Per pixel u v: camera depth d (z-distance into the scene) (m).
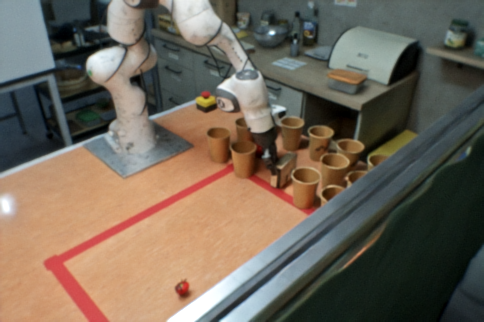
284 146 1.545
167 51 2.898
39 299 0.974
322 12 2.508
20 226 1.193
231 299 0.286
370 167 1.279
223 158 1.469
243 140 1.392
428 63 2.155
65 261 1.079
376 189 0.399
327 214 0.355
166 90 3.136
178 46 2.774
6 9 1.971
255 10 2.905
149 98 3.694
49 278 1.030
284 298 0.290
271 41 2.465
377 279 0.421
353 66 2.145
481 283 1.929
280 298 0.284
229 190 1.339
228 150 1.475
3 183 1.374
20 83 2.191
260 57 2.402
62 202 1.289
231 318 0.268
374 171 0.410
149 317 0.936
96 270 1.054
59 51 2.764
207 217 1.227
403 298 0.553
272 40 2.615
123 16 1.194
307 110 2.210
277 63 2.307
